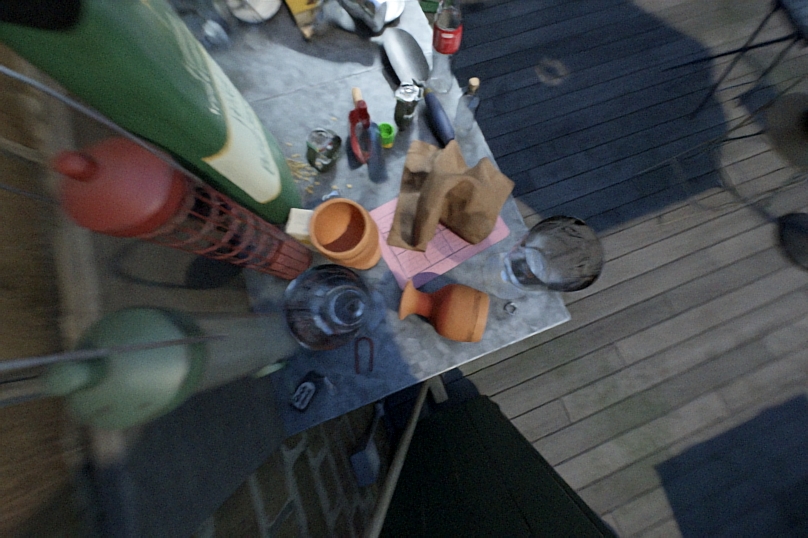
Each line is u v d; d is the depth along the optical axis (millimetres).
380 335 395
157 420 211
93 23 146
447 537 526
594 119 1499
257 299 399
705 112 1536
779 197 1445
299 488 398
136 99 183
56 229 221
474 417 973
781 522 1136
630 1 1683
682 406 1214
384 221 428
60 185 159
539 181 1411
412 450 910
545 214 1375
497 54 1563
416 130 465
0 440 154
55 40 144
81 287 201
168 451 211
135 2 183
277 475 366
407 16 513
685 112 1531
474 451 770
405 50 485
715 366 1255
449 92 483
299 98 469
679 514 1128
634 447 1173
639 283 1321
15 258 191
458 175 344
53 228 220
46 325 194
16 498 152
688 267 1347
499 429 833
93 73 162
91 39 149
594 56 1586
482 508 563
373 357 389
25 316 185
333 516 463
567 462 1151
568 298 1293
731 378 1247
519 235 434
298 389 366
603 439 1175
